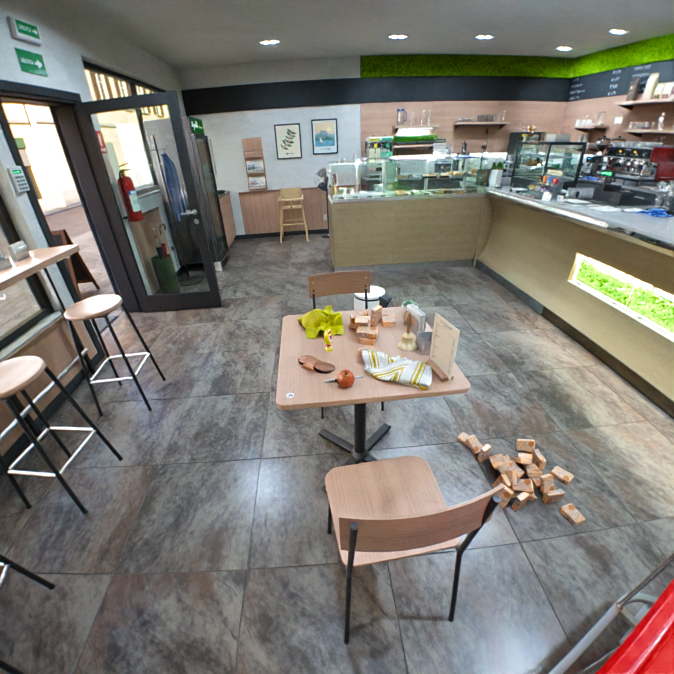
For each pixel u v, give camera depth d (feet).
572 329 9.033
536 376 7.755
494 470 5.624
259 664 3.529
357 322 4.788
